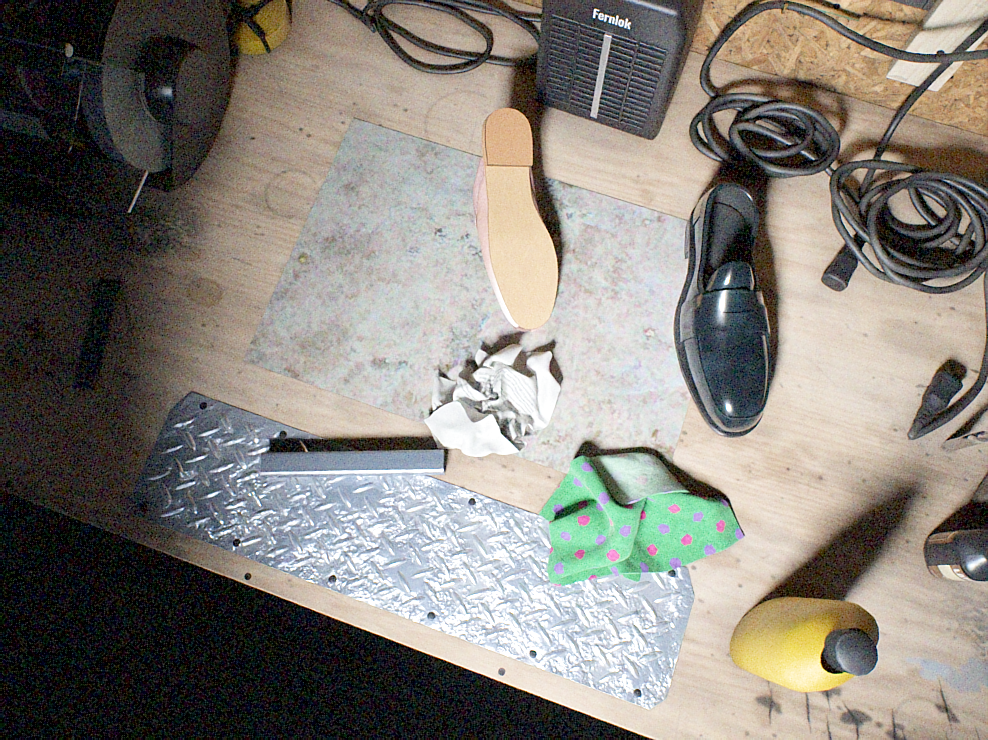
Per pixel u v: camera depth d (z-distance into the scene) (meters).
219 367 0.899
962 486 0.849
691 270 0.887
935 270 0.872
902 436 0.864
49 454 0.875
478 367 0.875
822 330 0.898
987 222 0.892
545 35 0.844
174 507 0.856
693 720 0.792
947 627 0.811
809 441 0.865
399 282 0.921
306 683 1.610
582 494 0.850
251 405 0.886
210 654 1.628
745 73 0.989
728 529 0.834
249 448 0.872
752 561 0.832
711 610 0.820
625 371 0.888
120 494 0.862
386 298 0.916
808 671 0.633
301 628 1.641
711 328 0.831
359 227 0.941
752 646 0.734
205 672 1.619
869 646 0.605
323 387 0.889
